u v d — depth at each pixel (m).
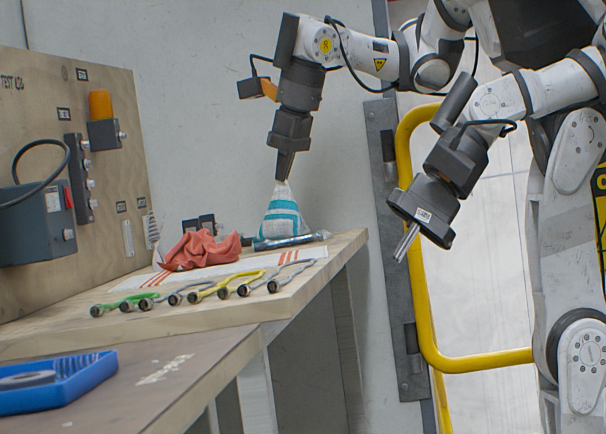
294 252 2.824
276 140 3.076
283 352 3.521
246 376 2.010
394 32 3.197
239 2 3.417
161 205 3.486
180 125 3.459
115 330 1.958
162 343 1.611
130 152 3.155
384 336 3.507
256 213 3.480
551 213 2.812
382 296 3.495
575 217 2.826
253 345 1.604
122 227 3.002
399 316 3.492
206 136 3.460
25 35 3.452
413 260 3.434
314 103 3.086
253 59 3.433
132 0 3.425
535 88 2.512
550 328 2.866
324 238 3.148
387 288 3.485
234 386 3.536
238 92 3.119
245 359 1.542
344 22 3.414
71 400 1.250
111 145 2.818
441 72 3.170
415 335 3.462
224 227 3.487
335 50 3.046
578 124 2.791
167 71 3.444
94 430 1.091
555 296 2.861
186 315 1.952
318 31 3.013
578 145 2.796
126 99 3.174
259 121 3.451
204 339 1.586
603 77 2.541
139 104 3.456
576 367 2.830
